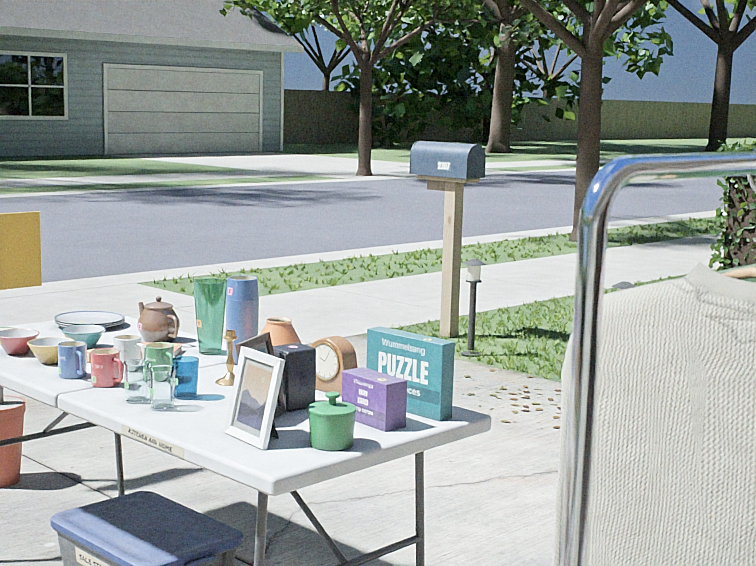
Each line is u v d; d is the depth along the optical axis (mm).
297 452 2554
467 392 5997
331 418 2548
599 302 960
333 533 4007
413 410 2884
